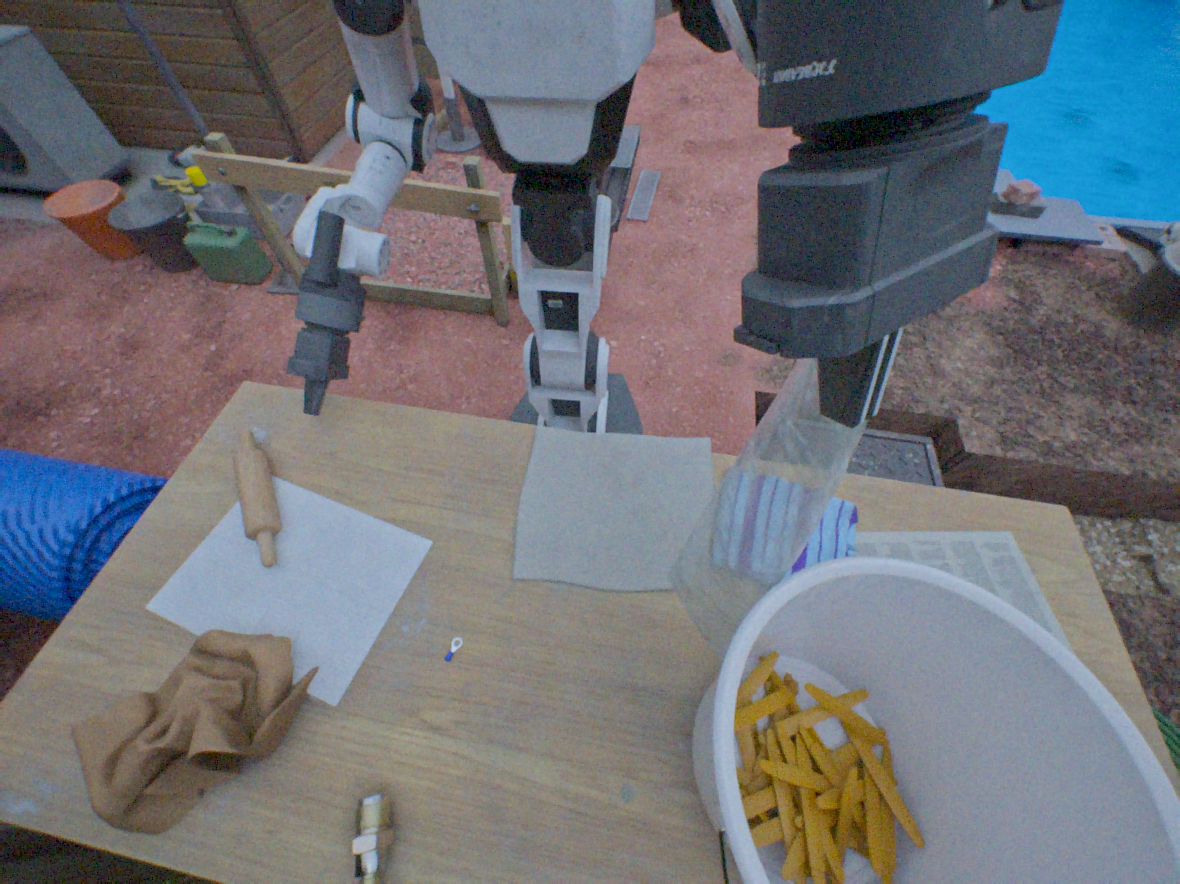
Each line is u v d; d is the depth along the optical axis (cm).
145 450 175.3
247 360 199.8
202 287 226.4
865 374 22.0
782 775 46.1
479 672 56.4
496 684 55.7
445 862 47.0
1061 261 232.9
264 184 168.3
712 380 192.1
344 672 56.4
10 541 87.9
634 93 342.0
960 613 37.2
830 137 17.2
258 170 164.1
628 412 162.5
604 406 145.1
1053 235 226.2
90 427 181.4
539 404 120.5
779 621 44.0
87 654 57.8
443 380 192.9
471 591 61.7
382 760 51.6
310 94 283.7
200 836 48.2
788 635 50.4
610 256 237.3
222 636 54.3
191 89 264.9
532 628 59.1
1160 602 142.7
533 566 63.3
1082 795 32.9
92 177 254.3
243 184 170.0
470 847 47.6
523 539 65.4
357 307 71.6
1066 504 186.7
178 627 59.4
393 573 63.0
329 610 60.4
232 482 70.8
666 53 383.2
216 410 185.3
